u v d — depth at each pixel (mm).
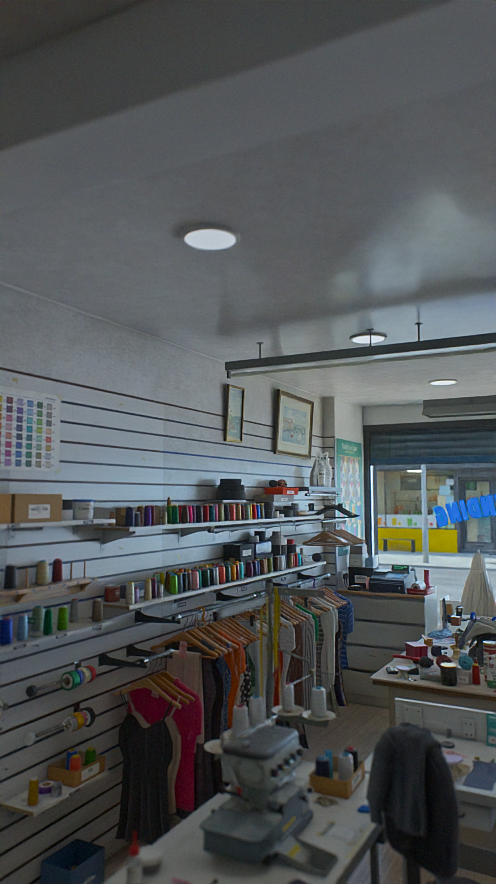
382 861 3532
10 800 2991
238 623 4202
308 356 4075
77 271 2938
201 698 3699
